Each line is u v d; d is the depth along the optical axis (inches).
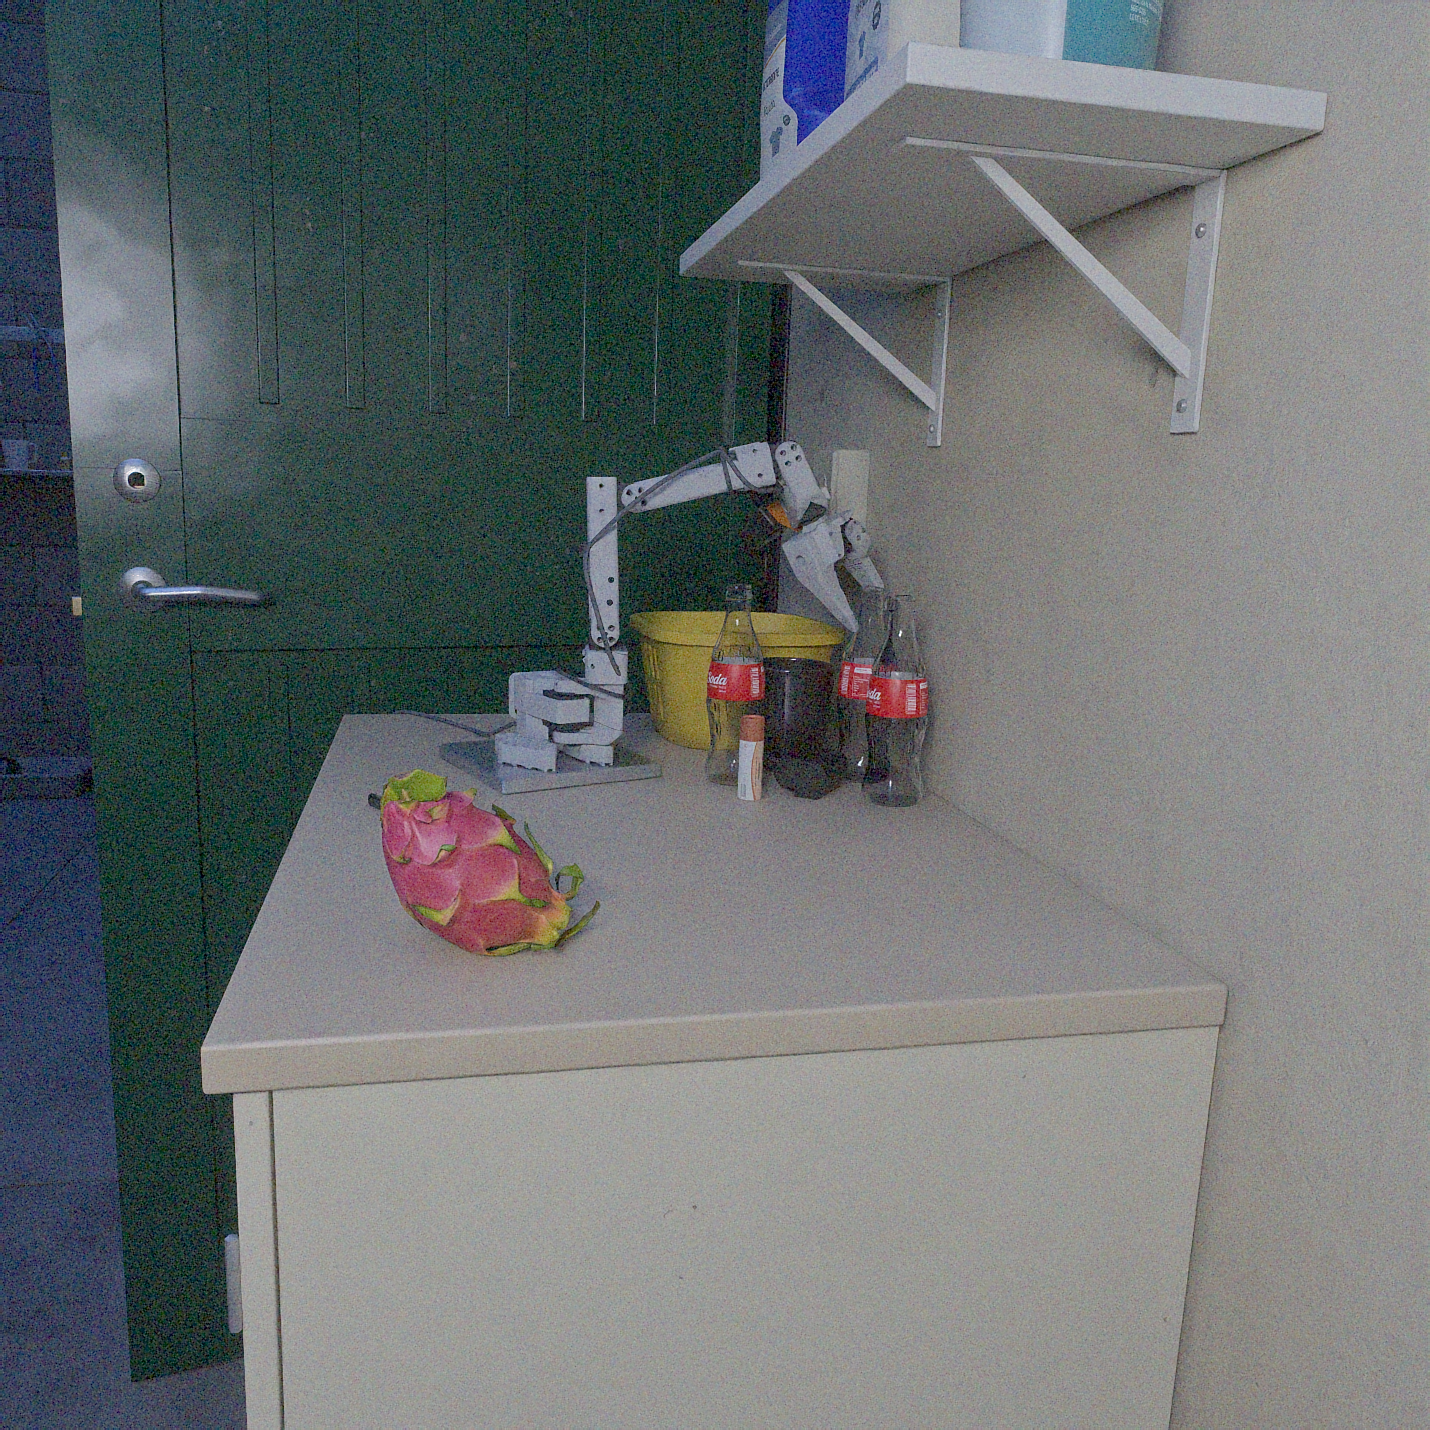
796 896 30.63
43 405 161.74
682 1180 24.36
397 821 24.84
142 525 52.23
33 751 169.96
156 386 51.41
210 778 55.91
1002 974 26.15
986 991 25.23
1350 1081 22.94
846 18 37.83
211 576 53.68
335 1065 22.15
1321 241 23.54
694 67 58.10
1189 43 27.73
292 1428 23.60
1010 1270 26.53
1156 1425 28.30
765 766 43.73
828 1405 26.20
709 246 37.62
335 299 54.03
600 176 57.23
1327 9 23.36
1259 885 25.47
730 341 61.42
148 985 55.98
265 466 53.65
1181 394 27.73
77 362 50.14
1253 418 25.55
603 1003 23.95
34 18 153.01
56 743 170.40
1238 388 26.03
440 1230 23.45
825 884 31.64
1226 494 26.45
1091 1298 27.16
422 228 54.85
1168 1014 25.86
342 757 43.57
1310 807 23.94
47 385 161.38
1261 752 25.37
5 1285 66.40
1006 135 24.40
